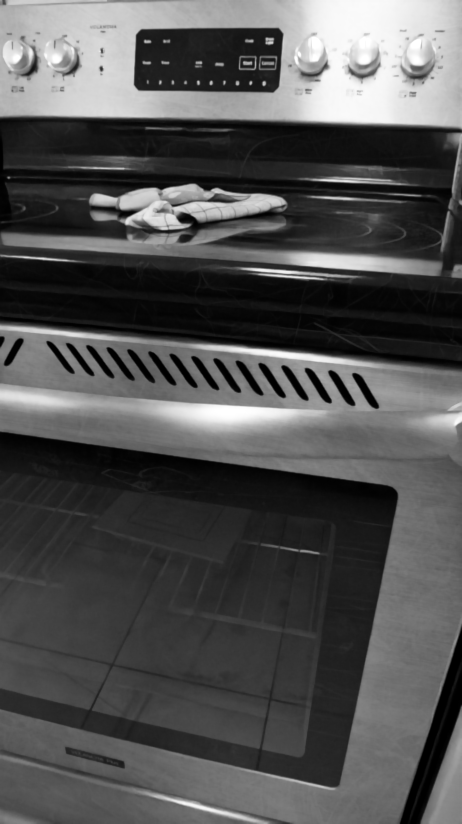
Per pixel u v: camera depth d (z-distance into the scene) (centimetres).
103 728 67.7
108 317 42.9
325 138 86.6
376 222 58.4
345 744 59.4
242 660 84.8
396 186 86.8
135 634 88.6
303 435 38.8
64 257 41.2
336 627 52.4
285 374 42.2
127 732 67.0
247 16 81.2
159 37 84.1
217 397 44.3
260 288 39.0
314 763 62.0
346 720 57.7
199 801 71.6
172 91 85.5
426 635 50.2
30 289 42.8
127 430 40.0
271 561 104.4
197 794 69.3
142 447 47.9
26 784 77.7
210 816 71.0
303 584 99.3
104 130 93.1
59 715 68.5
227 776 66.2
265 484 47.1
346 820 65.2
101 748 69.4
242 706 77.7
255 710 77.3
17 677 70.0
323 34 79.7
